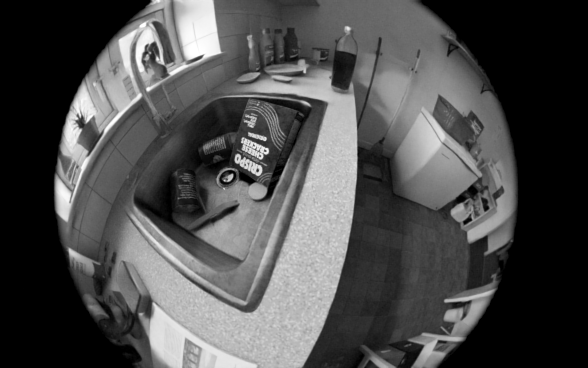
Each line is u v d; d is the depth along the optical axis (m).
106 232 0.162
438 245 0.906
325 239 0.188
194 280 0.151
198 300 0.139
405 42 0.379
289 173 0.240
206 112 0.416
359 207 1.183
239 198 0.411
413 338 0.410
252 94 0.410
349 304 0.788
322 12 0.455
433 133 0.626
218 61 0.434
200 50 0.386
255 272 0.165
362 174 1.361
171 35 0.228
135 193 0.233
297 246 0.185
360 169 1.393
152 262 0.157
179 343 0.084
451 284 0.603
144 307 0.101
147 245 0.171
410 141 0.976
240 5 0.245
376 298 0.781
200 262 0.168
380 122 1.196
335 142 0.283
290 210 0.206
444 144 0.550
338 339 0.635
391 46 0.496
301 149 0.268
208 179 0.446
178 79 0.312
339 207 0.211
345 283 0.878
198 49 0.380
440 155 0.616
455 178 0.639
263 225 0.197
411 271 0.841
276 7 0.433
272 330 0.126
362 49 0.658
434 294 0.637
